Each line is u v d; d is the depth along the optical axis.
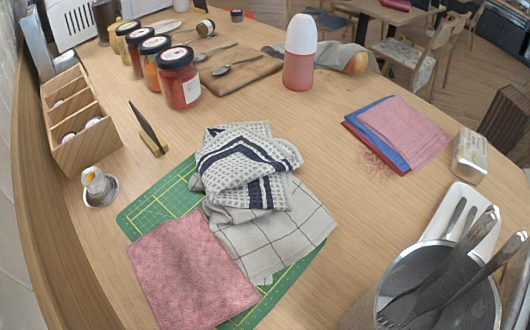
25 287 0.127
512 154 1.745
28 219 0.180
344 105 0.530
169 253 0.316
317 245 0.332
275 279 0.306
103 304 0.243
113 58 0.677
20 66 0.396
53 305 0.135
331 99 0.541
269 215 0.360
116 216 0.353
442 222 0.345
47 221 0.230
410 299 0.216
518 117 1.460
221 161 0.384
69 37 0.710
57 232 0.245
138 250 0.316
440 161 0.439
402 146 0.440
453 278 0.207
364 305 0.193
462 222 0.348
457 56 2.915
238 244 0.319
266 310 0.281
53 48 0.805
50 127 0.395
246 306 0.280
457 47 3.149
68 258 0.232
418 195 0.391
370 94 0.561
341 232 0.351
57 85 0.512
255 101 0.529
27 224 0.173
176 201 0.373
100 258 0.308
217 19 0.839
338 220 0.363
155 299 0.275
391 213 0.370
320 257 0.328
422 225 0.356
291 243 0.337
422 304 0.256
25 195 0.200
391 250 0.332
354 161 0.434
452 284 0.210
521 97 1.543
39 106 0.491
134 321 0.259
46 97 0.450
